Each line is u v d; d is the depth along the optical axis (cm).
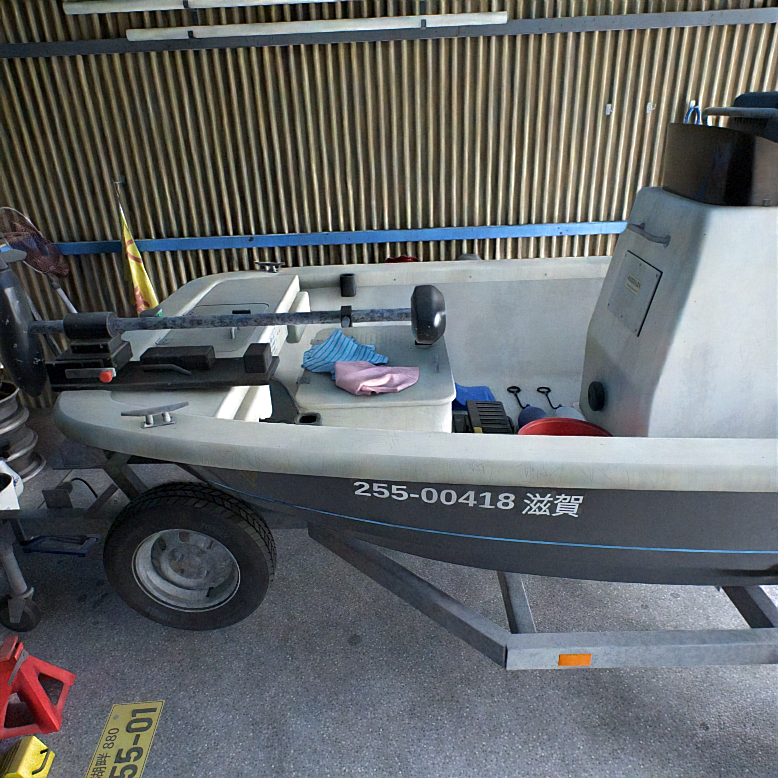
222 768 172.6
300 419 126.6
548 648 149.0
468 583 234.6
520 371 242.4
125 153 323.2
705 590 226.4
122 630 220.2
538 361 242.7
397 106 312.9
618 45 298.6
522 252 345.6
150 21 297.2
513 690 191.5
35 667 187.4
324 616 222.4
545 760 170.9
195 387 135.9
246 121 315.0
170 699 193.5
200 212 337.2
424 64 304.3
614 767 168.4
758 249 143.8
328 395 159.4
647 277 164.0
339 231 339.4
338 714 186.4
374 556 181.5
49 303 359.3
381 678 197.4
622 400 172.1
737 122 156.4
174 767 173.4
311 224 339.6
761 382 154.5
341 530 148.3
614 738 175.9
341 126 317.1
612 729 178.4
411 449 112.4
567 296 240.0
